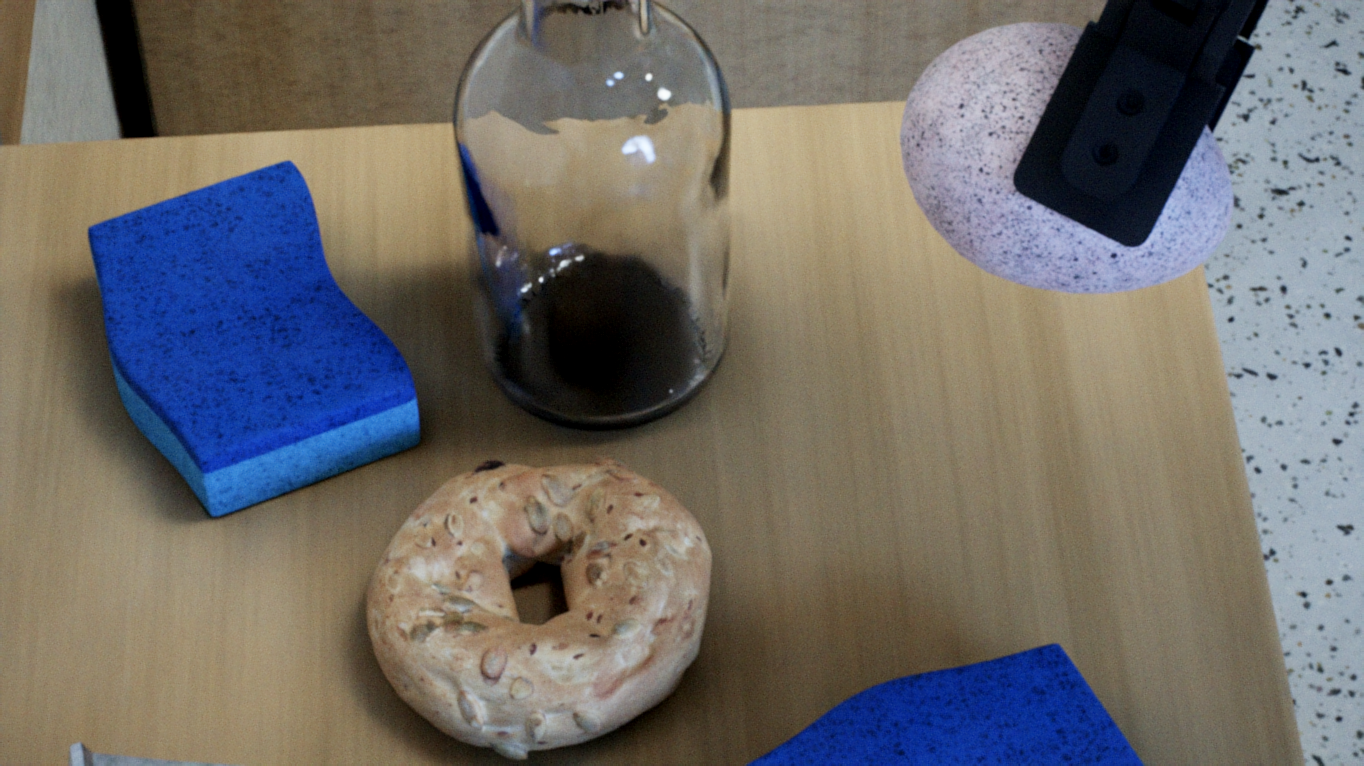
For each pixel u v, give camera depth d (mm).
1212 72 704
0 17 1093
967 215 744
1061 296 993
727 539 937
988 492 946
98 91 1416
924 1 1432
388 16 1424
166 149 1040
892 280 999
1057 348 980
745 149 1035
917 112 749
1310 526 1946
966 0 1433
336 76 1449
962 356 979
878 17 1438
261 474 938
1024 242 743
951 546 933
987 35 752
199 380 942
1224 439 957
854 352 980
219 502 939
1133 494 944
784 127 1041
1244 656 907
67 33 1338
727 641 914
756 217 1016
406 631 884
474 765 889
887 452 956
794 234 1011
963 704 866
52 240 1016
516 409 969
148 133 1570
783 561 931
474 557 903
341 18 1423
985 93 738
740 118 1044
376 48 1438
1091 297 993
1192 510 940
